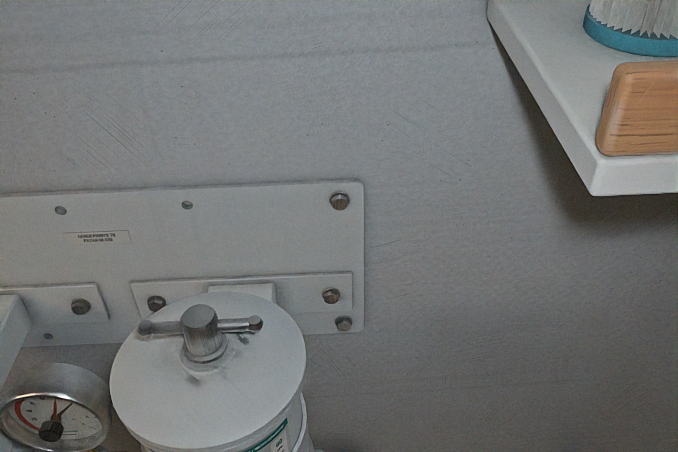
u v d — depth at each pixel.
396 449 0.706
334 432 0.680
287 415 0.358
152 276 0.513
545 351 0.603
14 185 0.459
